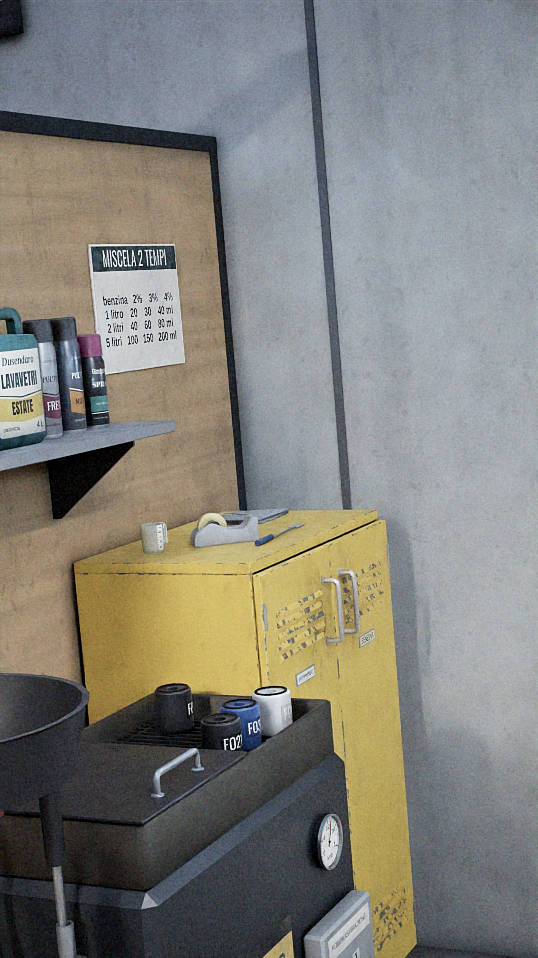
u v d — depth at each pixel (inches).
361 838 145.13
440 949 163.39
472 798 159.74
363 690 146.34
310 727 119.58
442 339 154.15
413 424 156.76
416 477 157.43
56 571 133.81
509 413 152.23
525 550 153.50
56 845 96.42
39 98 170.43
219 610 129.35
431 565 158.07
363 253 156.50
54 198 134.79
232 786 107.78
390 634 152.79
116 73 165.84
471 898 161.39
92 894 98.82
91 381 128.61
